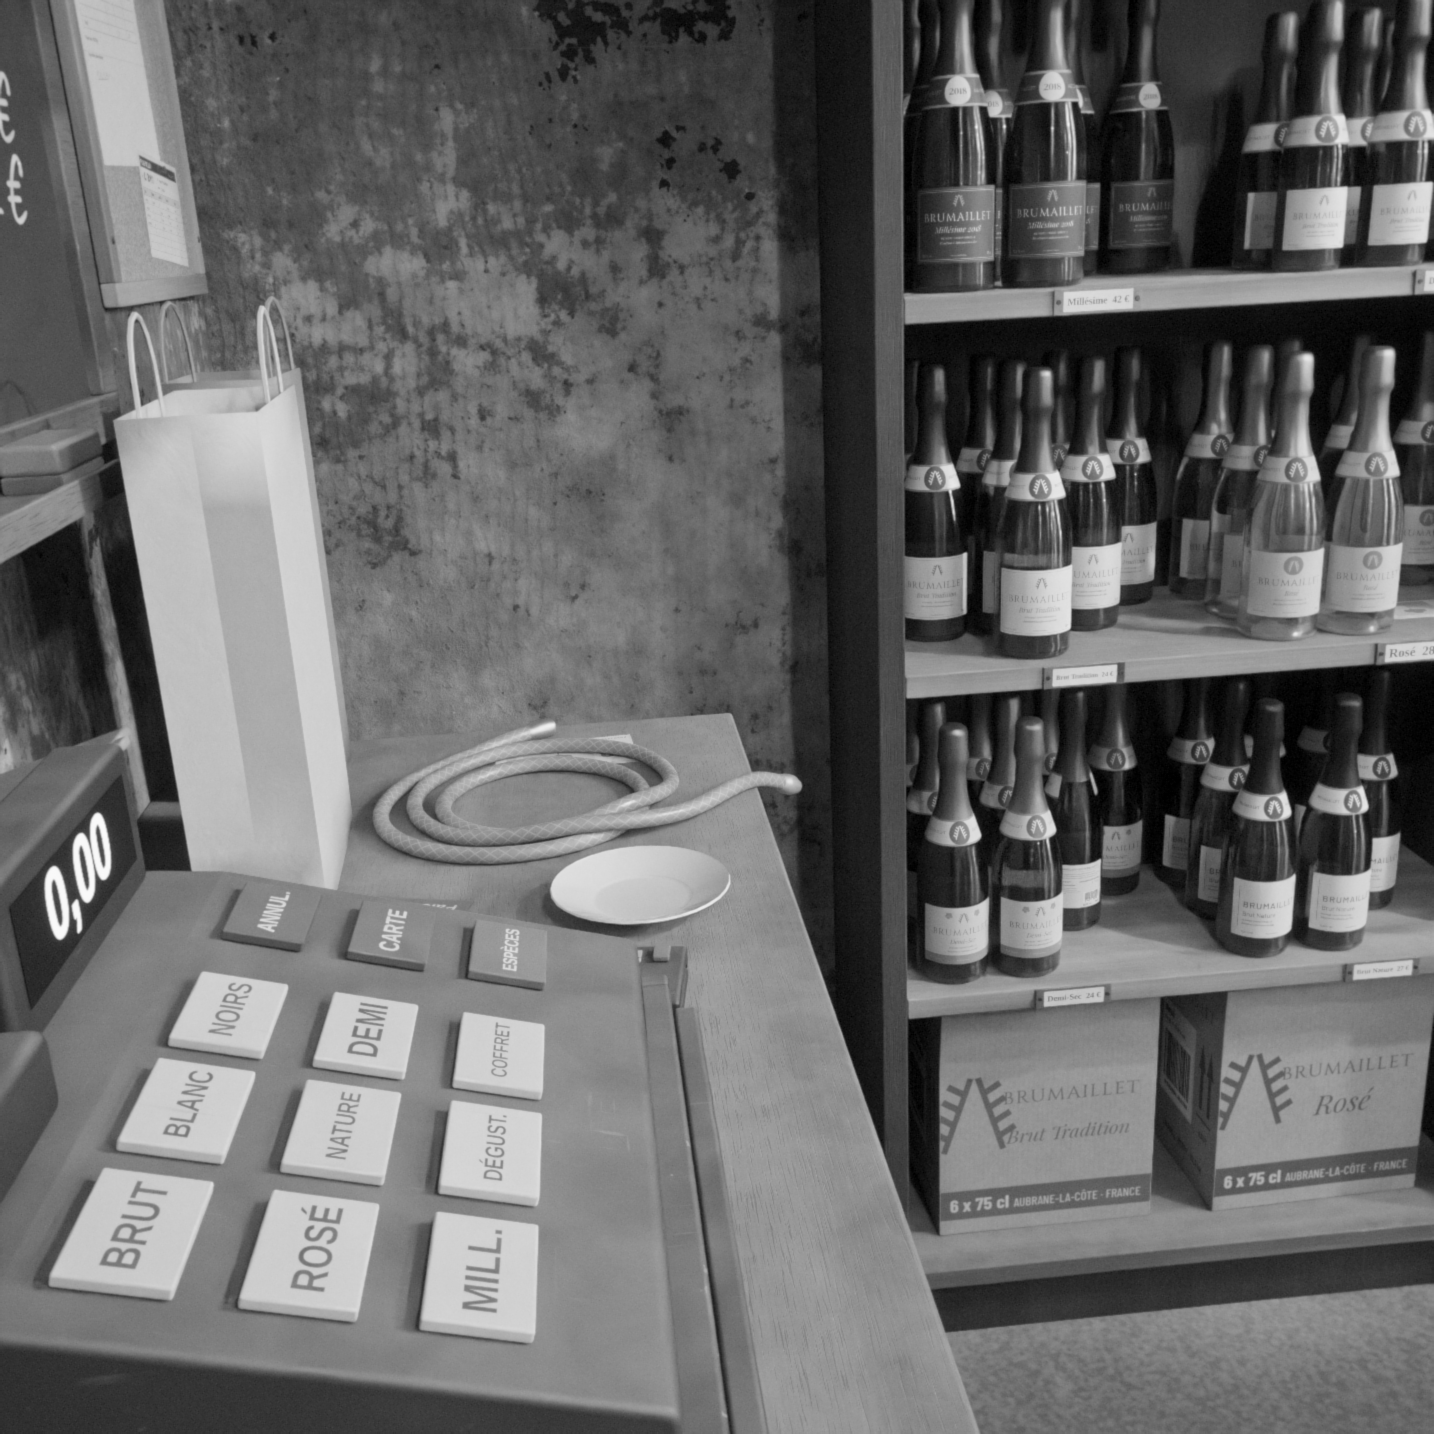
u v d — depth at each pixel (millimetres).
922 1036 1982
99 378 1298
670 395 1856
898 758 1674
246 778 1103
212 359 1793
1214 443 1850
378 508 1866
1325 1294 2009
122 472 1120
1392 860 1927
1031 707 2024
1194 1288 1985
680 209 1791
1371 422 1662
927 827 1787
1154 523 1872
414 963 704
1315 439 1945
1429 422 1869
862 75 1489
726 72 1749
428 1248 522
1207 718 1983
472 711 1959
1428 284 1565
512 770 1419
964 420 1892
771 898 1141
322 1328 475
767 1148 833
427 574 1897
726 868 1199
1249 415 1752
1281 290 1555
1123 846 1993
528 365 1829
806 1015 970
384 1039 632
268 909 718
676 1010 804
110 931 690
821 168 1762
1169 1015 2077
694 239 1803
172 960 666
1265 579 1692
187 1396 455
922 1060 1994
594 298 1812
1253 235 1675
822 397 1875
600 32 1723
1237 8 1771
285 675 1078
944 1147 1928
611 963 761
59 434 1082
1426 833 2078
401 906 767
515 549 1897
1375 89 1650
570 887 1147
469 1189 551
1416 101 1552
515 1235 530
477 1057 636
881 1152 826
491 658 1939
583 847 1242
